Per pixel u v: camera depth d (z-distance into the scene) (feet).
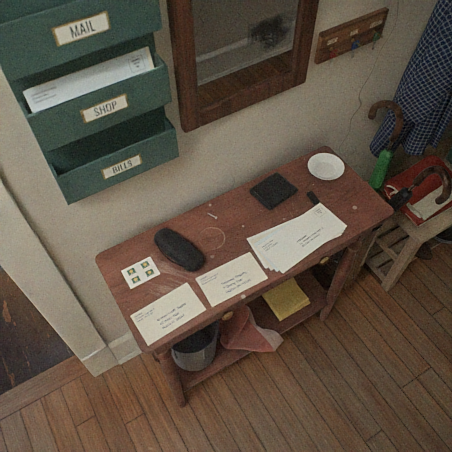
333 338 6.249
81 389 5.923
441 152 6.187
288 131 4.403
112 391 5.901
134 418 5.707
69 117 2.753
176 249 3.870
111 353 5.744
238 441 5.534
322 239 4.045
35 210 3.413
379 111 5.046
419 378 5.921
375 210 4.235
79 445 5.542
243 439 5.546
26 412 5.772
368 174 6.110
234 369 6.033
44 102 2.730
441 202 4.315
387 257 6.699
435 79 4.427
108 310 5.078
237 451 5.472
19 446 5.548
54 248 3.839
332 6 3.503
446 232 6.079
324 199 4.320
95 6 2.349
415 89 4.555
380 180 5.284
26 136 2.911
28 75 2.598
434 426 5.588
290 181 4.455
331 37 3.673
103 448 5.518
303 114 4.330
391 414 5.676
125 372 6.038
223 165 4.247
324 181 4.447
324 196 4.341
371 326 6.338
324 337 6.260
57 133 2.791
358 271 6.251
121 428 5.643
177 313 3.681
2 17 2.306
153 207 4.149
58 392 5.906
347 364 6.042
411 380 5.909
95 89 2.839
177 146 3.446
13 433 5.633
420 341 6.202
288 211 4.248
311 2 3.254
